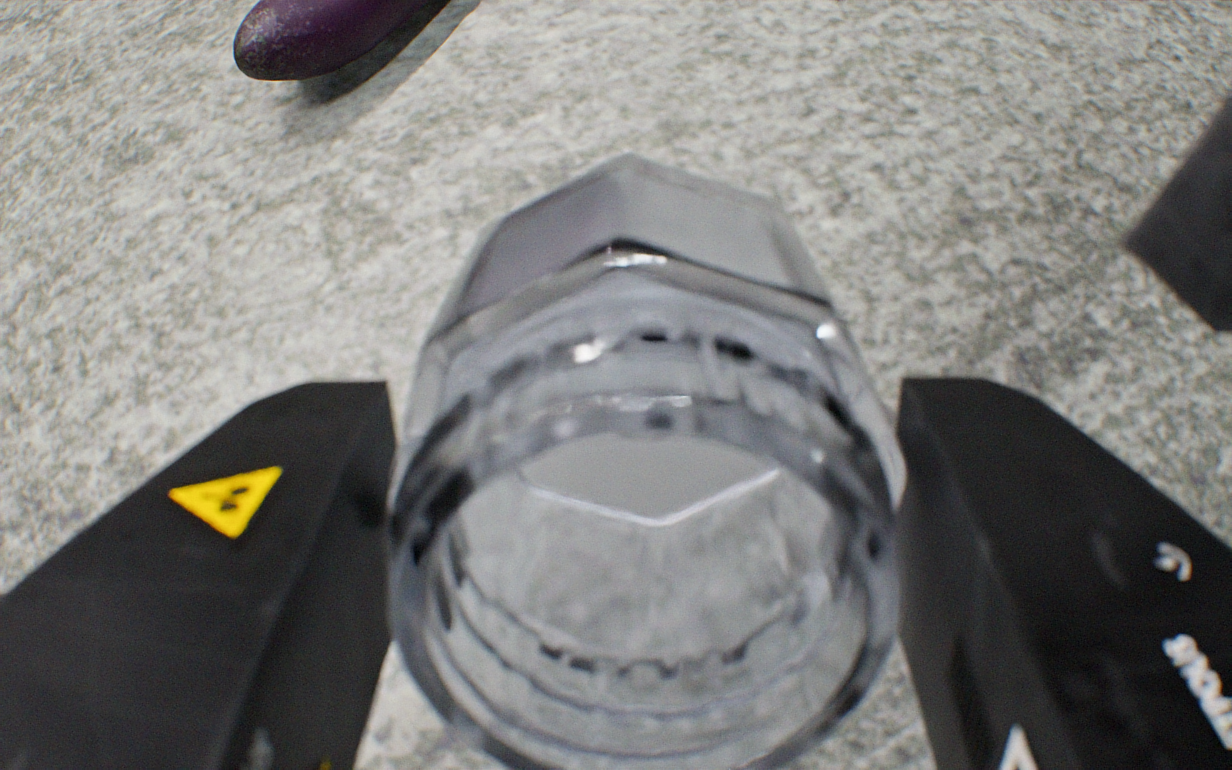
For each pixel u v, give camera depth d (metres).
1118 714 0.058
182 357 0.318
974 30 0.345
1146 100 0.328
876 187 0.320
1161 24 0.343
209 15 0.386
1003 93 0.333
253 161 0.349
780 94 0.339
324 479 0.089
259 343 0.317
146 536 0.080
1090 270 0.302
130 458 0.305
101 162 0.359
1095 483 0.085
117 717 0.060
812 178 0.324
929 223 0.313
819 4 0.355
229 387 0.312
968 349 0.295
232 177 0.347
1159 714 0.058
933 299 0.303
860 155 0.326
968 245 0.309
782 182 0.324
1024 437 0.093
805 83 0.340
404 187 0.336
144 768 0.056
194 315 0.325
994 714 0.071
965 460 0.090
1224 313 0.060
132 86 0.375
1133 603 0.069
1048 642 0.066
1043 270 0.303
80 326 0.328
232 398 0.310
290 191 0.341
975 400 0.101
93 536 0.080
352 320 0.317
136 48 0.385
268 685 0.068
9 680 0.062
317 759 0.077
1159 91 0.329
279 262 0.329
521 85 0.350
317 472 0.090
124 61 0.382
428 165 0.339
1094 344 0.291
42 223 0.351
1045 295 0.300
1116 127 0.324
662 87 0.344
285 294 0.324
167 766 0.056
